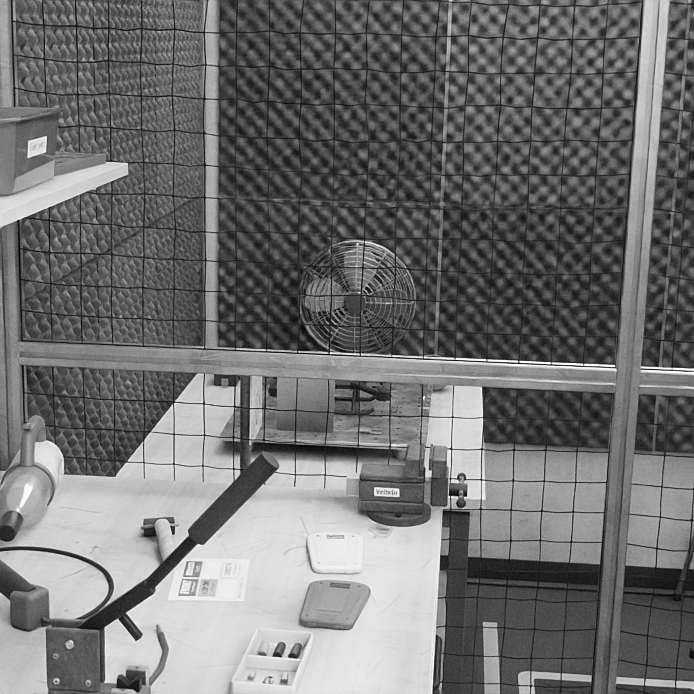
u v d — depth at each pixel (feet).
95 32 9.335
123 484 7.625
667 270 13.066
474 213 13.073
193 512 7.216
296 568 6.504
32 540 6.770
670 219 12.914
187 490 7.554
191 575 6.366
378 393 10.161
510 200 12.993
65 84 8.618
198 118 12.979
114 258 10.030
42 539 6.787
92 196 9.417
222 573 6.398
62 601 6.067
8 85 7.454
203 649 5.636
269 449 10.050
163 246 11.693
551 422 13.474
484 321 13.301
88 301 9.336
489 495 13.753
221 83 12.988
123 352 7.745
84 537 6.827
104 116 9.532
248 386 8.216
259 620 5.924
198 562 6.522
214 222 13.369
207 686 5.321
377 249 13.228
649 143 7.210
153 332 11.497
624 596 13.597
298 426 8.478
